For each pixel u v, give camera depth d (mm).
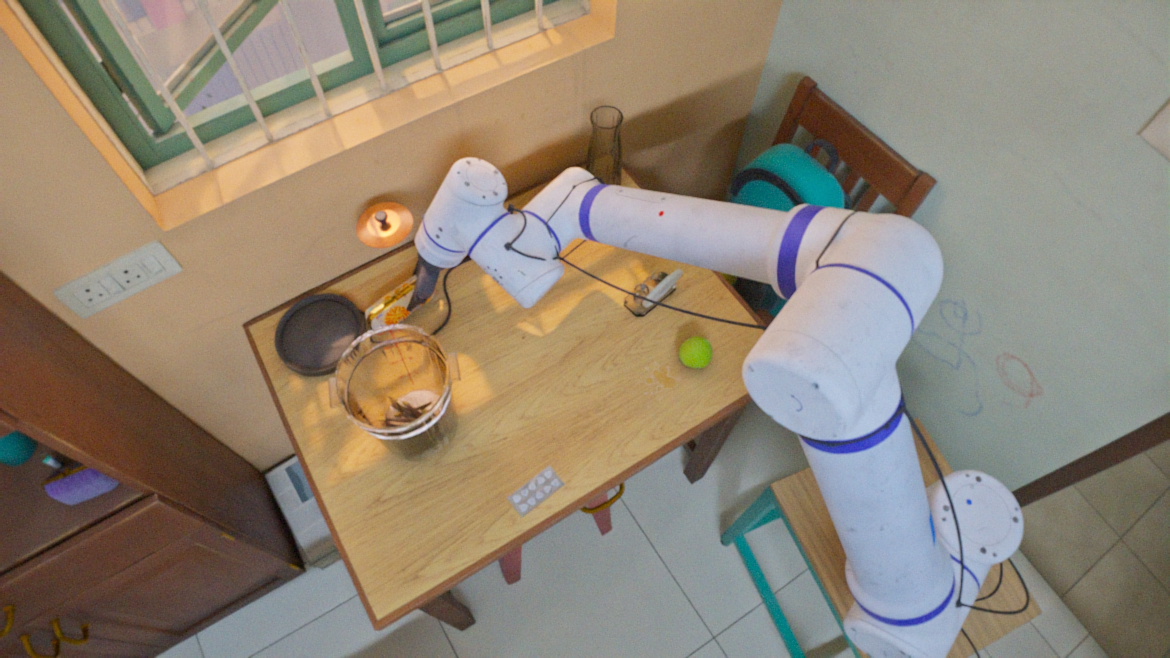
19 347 878
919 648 958
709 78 1567
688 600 1766
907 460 773
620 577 1794
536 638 1717
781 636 1610
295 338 1283
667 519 1872
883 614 946
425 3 1115
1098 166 1040
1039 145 1117
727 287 1363
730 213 902
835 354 658
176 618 1498
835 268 728
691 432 1210
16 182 850
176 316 1213
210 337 1308
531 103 1310
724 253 898
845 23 1363
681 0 1310
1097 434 1279
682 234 943
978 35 1118
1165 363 1085
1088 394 1258
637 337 1305
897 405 729
